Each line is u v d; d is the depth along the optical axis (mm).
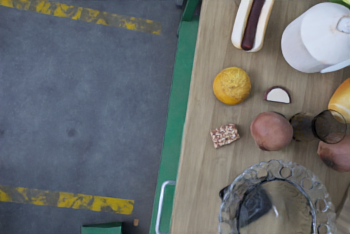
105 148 1313
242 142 495
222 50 505
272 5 484
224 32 509
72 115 1305
